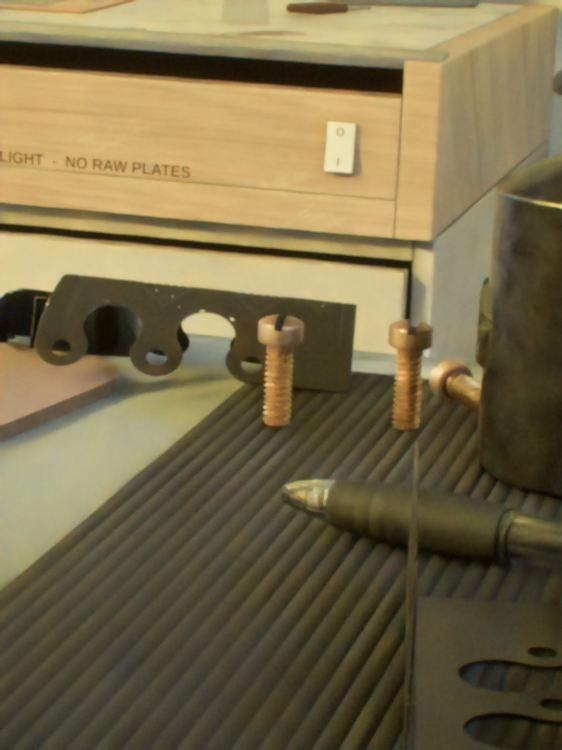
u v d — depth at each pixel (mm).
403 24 2023
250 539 422
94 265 1808
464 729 337
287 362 498
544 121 2325
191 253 1786
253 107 1747
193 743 327
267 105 1744
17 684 346
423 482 464
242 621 378
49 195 1805
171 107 1764
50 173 1801
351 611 385
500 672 360
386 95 1735
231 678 352
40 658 357
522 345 454
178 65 2430
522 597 397
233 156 1760
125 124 1776
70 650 361
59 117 1789
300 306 549
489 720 341
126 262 1801
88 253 1807
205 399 538
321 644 369
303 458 478
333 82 2392
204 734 330
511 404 459
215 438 490
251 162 1757
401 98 1722
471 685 352
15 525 436
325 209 1750
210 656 361
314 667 359
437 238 1768
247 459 475
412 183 1729
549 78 2329
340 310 549
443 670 358
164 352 538
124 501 441
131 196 1788
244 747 326
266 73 2408
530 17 2174
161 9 2060
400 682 354
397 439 496
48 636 367
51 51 2463
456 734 332
